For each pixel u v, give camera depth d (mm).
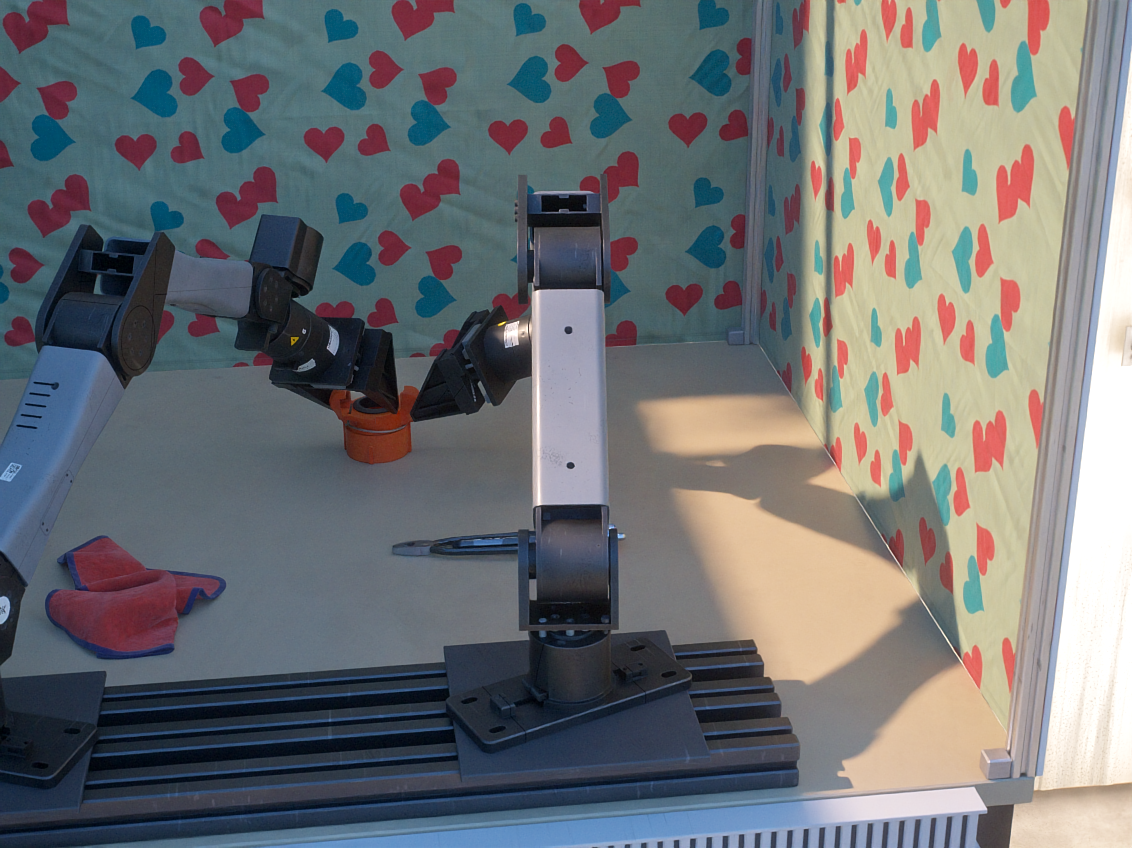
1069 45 1248
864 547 1747
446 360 1814
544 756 1344
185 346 2176
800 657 1560
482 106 2103
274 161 2098
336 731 1388
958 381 1517
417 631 1606
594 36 2087
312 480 1896
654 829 1341
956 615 1558
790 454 1947
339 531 1787
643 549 1747
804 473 1902
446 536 1776
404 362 2204
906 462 1674
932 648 1572
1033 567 1319
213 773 1339
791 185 2043
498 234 2169
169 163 2084
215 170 2094
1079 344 1246
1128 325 2555
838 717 1473
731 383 2133
